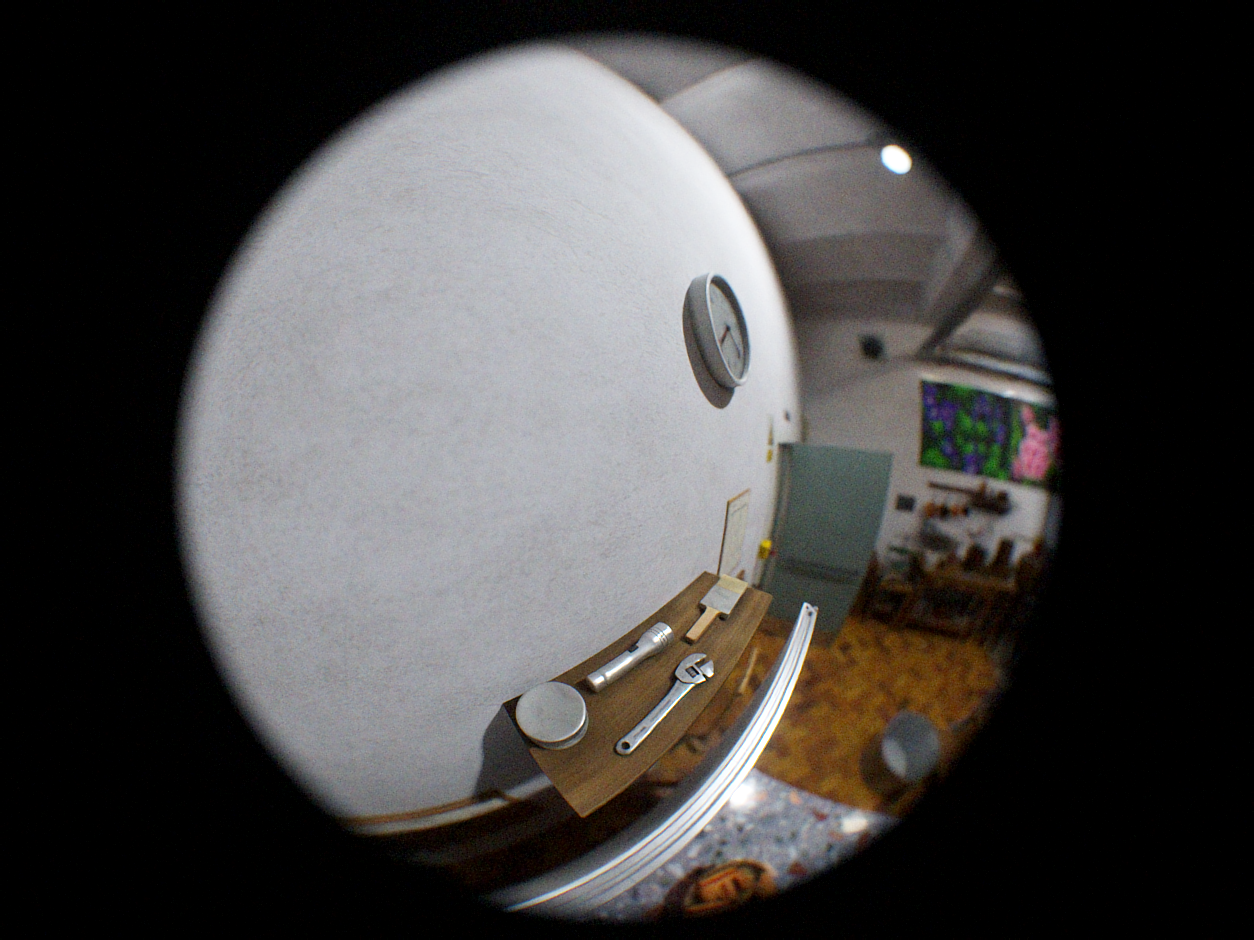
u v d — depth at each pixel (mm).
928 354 876
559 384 241
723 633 358
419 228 92
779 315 1220
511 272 174
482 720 195
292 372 56
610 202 224
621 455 318
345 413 104
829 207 537
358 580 116
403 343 127
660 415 365
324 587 89
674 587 482
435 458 167
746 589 479
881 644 1123
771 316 992
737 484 671
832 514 1481
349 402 105
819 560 1574
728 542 674
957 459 850
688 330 398
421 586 161
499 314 180
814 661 1377
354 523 117
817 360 2205
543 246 187
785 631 1793
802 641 276
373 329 104
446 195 89
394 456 141
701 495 500
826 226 726
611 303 268
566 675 286
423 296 126
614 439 306
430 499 167
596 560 312
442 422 167
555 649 279
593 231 222
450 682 172
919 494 1352
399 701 120
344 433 106
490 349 183
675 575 474
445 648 174
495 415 200
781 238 1097
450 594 182
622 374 300
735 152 422
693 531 499
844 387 2010
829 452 1456
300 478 77
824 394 2243
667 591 463
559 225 189
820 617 1535
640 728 192
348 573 110
